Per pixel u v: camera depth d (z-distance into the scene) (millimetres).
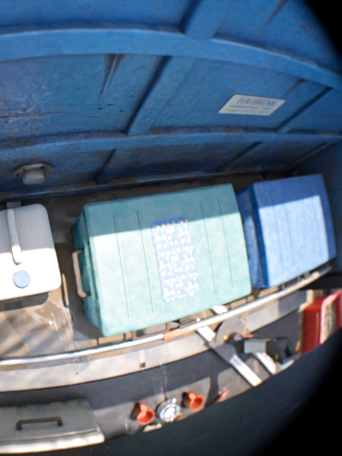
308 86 511
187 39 393
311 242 909
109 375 1173
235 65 479
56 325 1227
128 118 711
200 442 294
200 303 872
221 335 1146
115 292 885
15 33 380
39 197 1265
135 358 1188
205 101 635
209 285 884
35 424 931
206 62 480
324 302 1586
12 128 703
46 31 382
